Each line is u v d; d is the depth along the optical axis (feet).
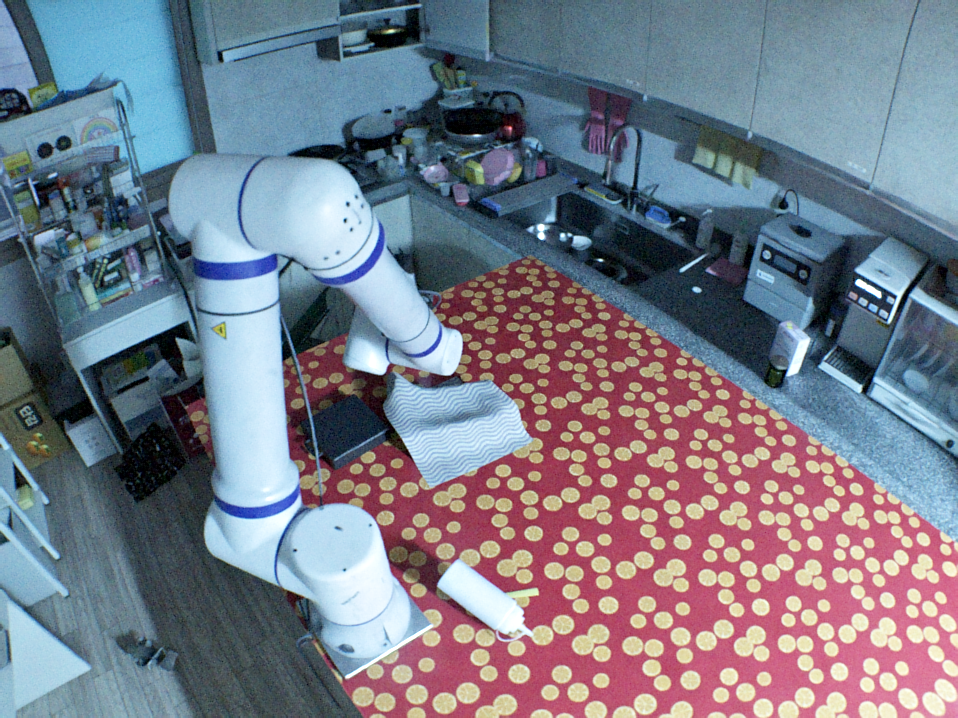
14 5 6.066
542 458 4.876
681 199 8.224
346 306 10.246
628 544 4.222
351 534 3.183
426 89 11.077
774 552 4.082
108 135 6.587
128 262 7.711
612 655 3.556
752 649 3.496
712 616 3.724
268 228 2.423
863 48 4.368
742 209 7.460
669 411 5.265
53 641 5.313
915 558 3.874
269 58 8.835
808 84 5.016
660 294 7.029
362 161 10.078
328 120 10.164
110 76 7.349
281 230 2.406
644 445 4.963
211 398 2.911
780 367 5.586
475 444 4.947
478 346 5.986
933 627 3.403
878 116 4.565
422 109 11.271
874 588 3.728
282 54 8.939
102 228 7.339
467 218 8.682
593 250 9.157
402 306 3.349
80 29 6.703
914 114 4.262
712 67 5.821
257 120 9.311
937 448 4.992
